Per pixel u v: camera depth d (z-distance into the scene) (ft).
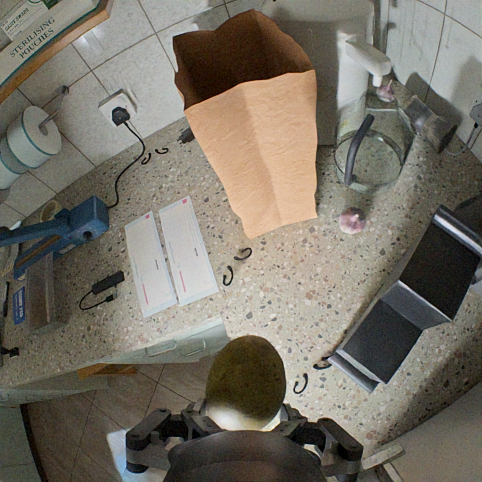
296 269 1.744
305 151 1.231
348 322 1.523
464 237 0.856
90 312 2.019
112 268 2.133
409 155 1.850
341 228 1.710
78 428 4.390
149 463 0.356
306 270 1.724
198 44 1.318
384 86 2.035
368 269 1.616
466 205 1.496
